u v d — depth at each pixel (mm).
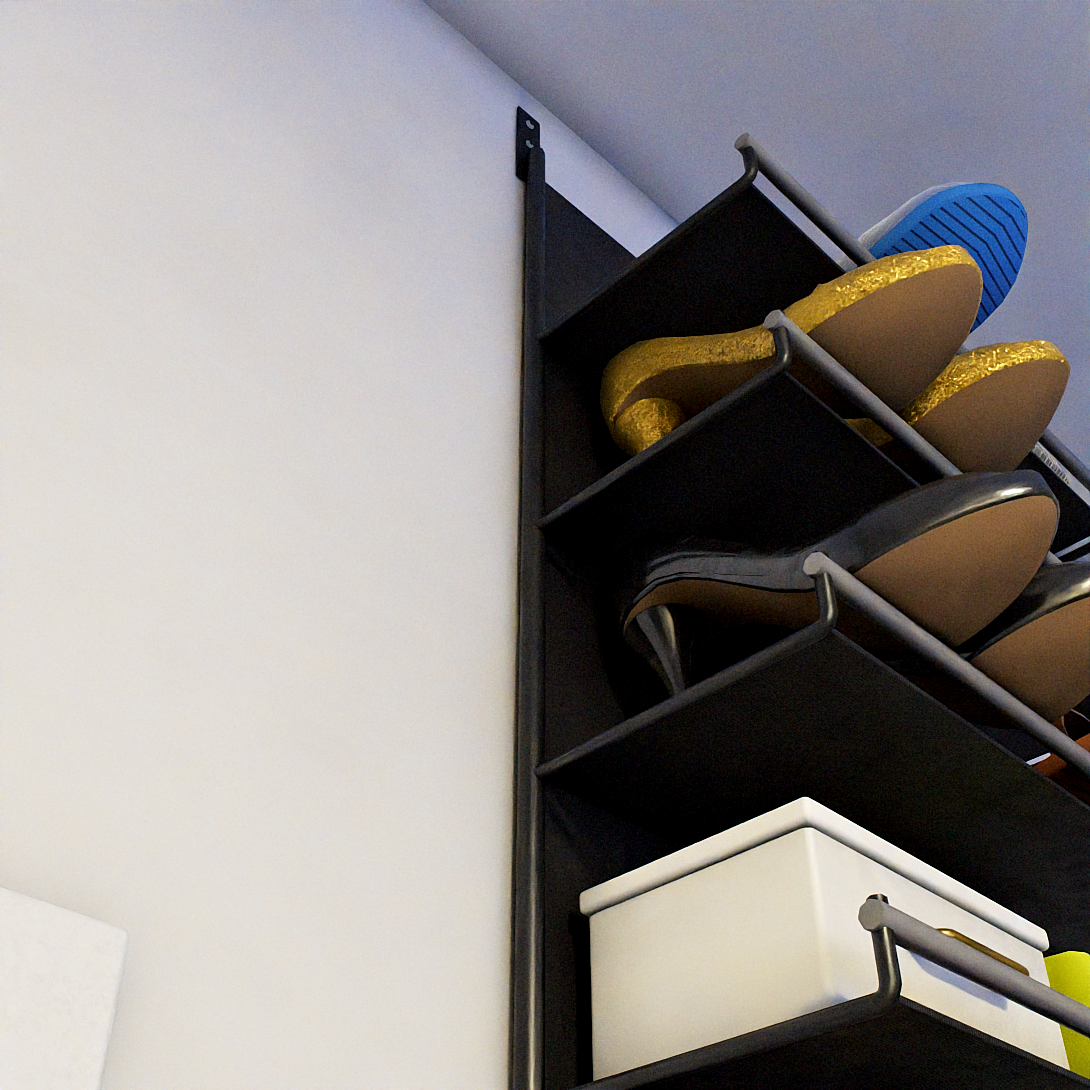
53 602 514
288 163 774
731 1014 530
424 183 878
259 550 609
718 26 1025
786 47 1039
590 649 750
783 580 624
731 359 741
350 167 821
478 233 900
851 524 605
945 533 577
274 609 598
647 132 1100
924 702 609
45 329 577
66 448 554
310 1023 508
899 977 455
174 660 544
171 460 595
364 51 904
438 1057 545
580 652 741
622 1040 566
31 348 566
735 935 547
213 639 564
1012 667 646
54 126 642
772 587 630
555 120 1084
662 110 1084
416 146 894
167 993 471
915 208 844
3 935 421
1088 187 1140
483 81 1019
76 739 493
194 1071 464
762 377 662
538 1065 559
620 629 734
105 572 539
